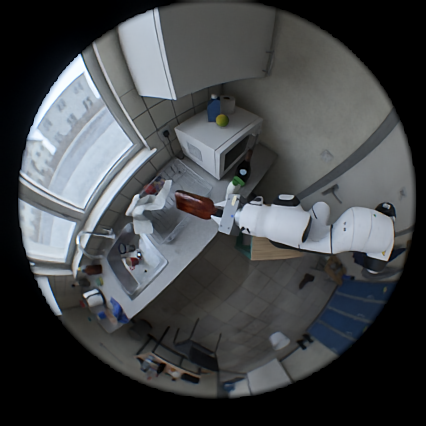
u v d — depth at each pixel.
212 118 0.543
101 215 0.475
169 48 0.081
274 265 1.332
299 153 0.654
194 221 0.659
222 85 0.591
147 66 0.132
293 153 0.696
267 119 0.635
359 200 0.393
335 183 0.540
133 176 0.609
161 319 0.999
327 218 0.340
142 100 0.333
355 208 0.134
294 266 1.300
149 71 0.151
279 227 0.219
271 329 0.903
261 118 0.597
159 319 0.994
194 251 0.602
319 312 0.848
